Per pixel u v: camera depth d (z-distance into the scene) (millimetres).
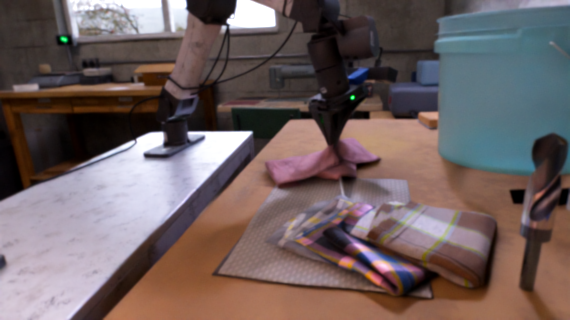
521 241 432
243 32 2798
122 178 703
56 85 2816
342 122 694
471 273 349
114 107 2492
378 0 2563
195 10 722
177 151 864
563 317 313
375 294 351
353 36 589
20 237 486
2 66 3377
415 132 983
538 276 368
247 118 1862
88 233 489
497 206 526
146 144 962
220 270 396
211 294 362
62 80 2854
